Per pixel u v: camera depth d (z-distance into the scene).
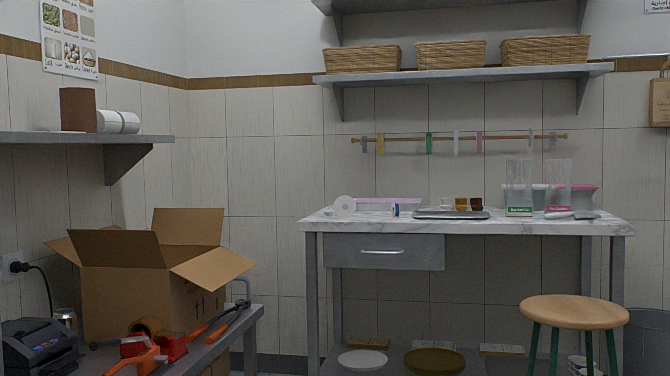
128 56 2.364
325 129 2.752
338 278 2.721
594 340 2.561
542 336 2.608
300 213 2.810
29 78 1.812
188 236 2.122
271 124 2.808
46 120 1.887
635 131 2.462
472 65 2.361
